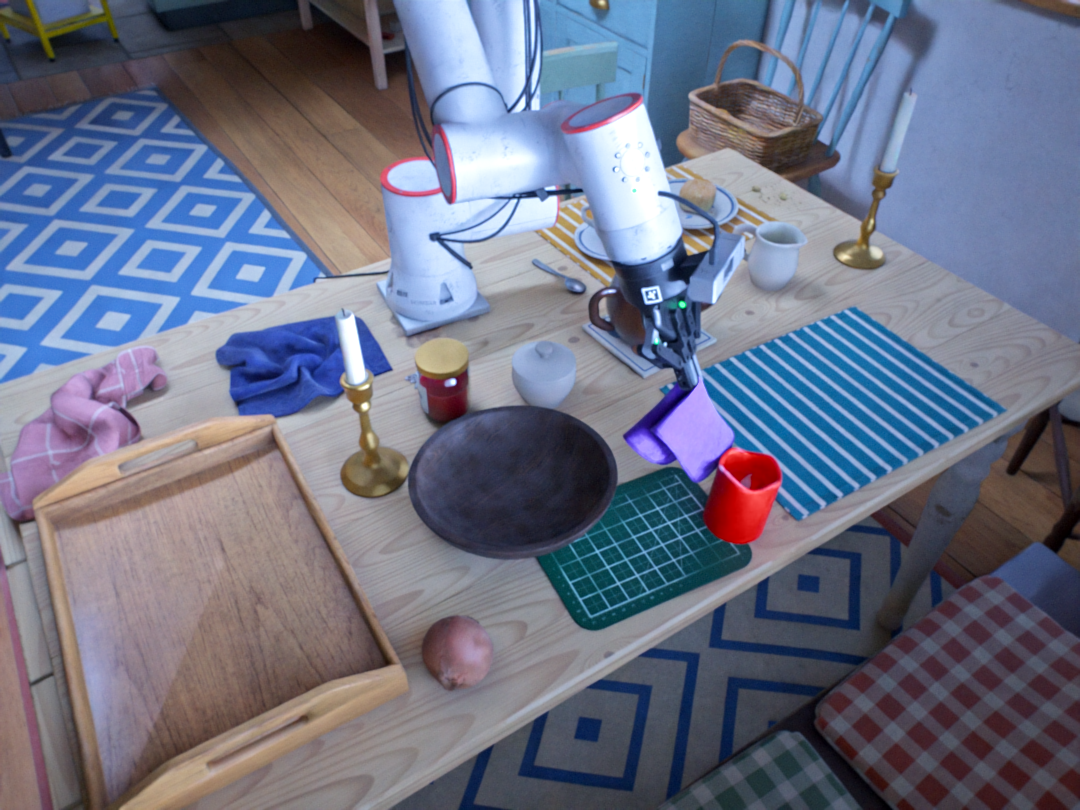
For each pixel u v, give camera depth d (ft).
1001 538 6.452
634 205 2.543
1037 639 4.002
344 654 2.931
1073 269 6.956
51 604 3.118
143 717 2.766
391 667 2.761
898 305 4.486
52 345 8.172
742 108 8.407
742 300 4.523
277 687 2.841
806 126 7.508
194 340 4.273
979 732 3.686
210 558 3.236
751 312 4.443
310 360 4.034
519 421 3.594
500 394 3.968
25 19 13.557
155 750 2.684
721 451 3.244
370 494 3.486
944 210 7.762
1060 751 3.604
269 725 2.547
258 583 3.150
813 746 3.751
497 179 2.720
